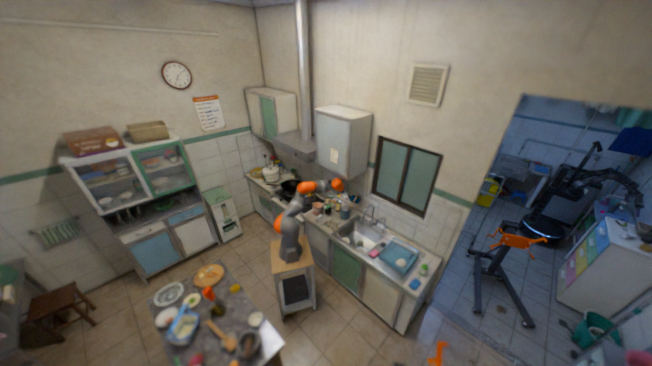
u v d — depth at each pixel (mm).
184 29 2433
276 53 2893
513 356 2305
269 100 2807
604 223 2604
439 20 1580
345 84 2339
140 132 2240
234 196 3674
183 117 2735
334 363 2193
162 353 2203
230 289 1910
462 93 1653
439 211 2139
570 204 3955
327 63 2395
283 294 2619
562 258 3467
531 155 4578
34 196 2101
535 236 3651
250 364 1490
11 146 1903
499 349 2355
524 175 4375
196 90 2728
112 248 2710
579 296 2661
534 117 4328
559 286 2909
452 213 2056
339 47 2219
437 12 1570
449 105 1743
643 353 1557
